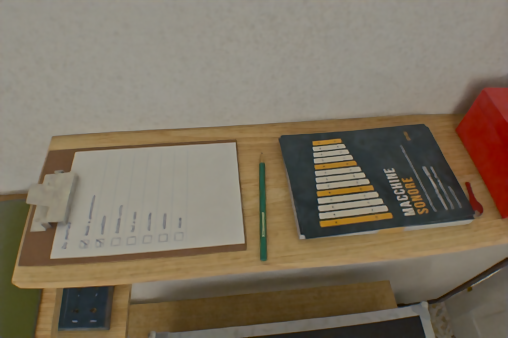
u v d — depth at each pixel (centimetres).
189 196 38.9
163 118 43.9
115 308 76.6
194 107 42.8
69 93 38.9
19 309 42.7
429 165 41.1
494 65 41.1
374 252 35.7
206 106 42.9
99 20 31.8
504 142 36.9
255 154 43.3
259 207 38.6
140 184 39.8
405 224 36.2
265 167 42.1
